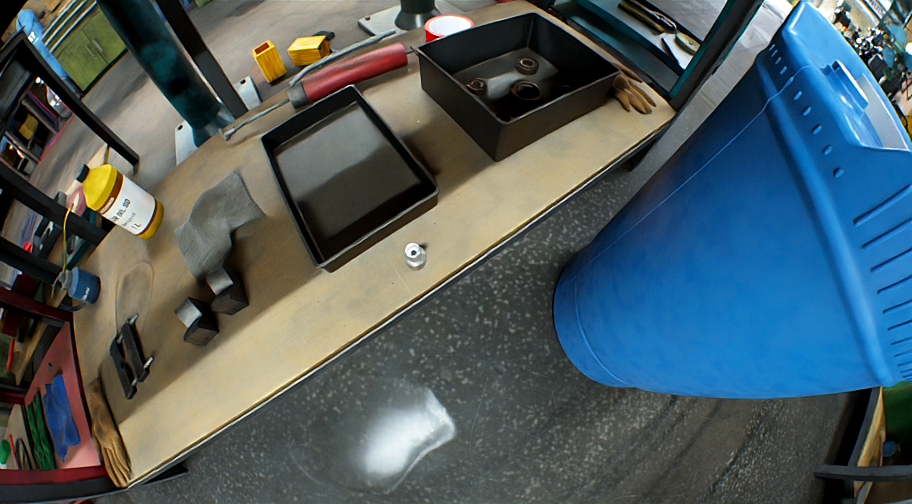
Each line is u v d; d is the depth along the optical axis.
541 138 0.522
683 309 0.243
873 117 0.067
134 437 0.307
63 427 0.276
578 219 0.731
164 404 0.342
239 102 0.560
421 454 0.546
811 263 0.108
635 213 0.345
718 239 0.192
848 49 0.071
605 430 0.559
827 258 0.095
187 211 0.468
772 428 0.512
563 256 0.697
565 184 0.488
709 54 0.414
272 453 0.527
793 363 0.134
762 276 0.151
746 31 1.423
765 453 0.486
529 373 0.607
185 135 0.808
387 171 0.490
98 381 0.324
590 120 0.543
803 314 0.118
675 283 0.250
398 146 0.478
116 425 0.307
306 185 0.482
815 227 0.102
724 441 0.521
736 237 0.173
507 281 0.676
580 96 0.467
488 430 0.566
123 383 0.331
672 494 0.486
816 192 0.097
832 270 0.092
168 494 0.438
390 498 0.509
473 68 0.586
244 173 0.495
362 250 0.433
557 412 0.577
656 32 0.781
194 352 0.379
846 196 0.075
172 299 0.408
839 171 0.077
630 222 0.352
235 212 0.461
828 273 0.095
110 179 0.313
